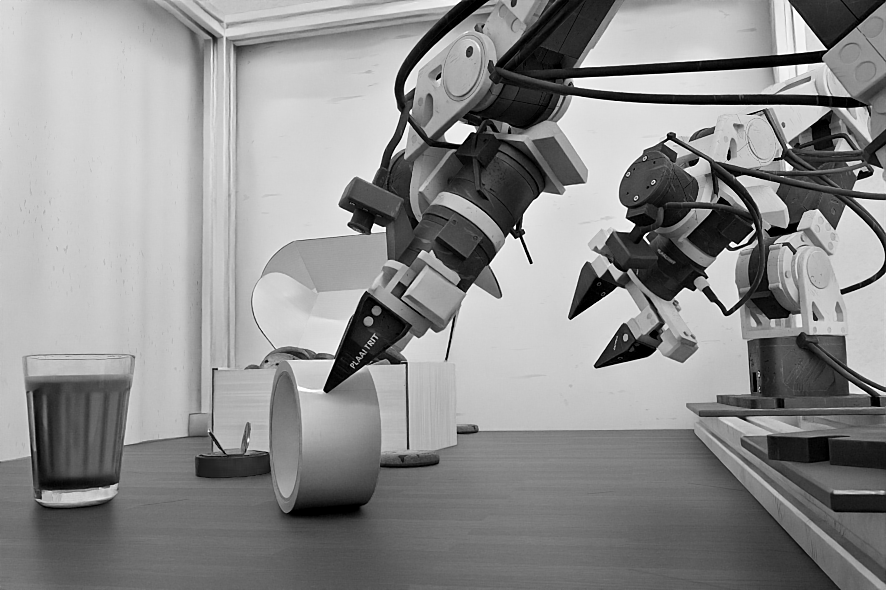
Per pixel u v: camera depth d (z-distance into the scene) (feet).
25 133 3.160
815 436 0.943
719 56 3.933
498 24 1.659
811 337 2.458
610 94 1.318
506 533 1.332
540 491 1.816
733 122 2.368
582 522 1.416
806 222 2.549
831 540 0.969
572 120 4.052
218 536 1.367
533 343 4.023
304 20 4.301
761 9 3.919
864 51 1.048
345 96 4.407
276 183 4.425
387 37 4.363
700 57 3.935
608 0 1.636
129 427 3.665
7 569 1.152
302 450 1.485
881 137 1.047
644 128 3.993
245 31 4.382
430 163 1.840
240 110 4.564
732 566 1.067
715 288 3.800
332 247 3.558
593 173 3.998
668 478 1.989
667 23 4.003
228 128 4.399
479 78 1.646
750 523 1.368
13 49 3.108
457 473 2.205
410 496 1.787
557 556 1.152
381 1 4.211
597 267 2.685
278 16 4.354
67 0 3.459
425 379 2.899
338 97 4.415
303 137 4.428
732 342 3.772
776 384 2.487
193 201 4.387
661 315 2.446
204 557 1.202
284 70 4.488
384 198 1.679
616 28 4.070
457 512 1.556
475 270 1.725
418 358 3.272
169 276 4.099
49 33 3.349
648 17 4.039
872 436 0.923
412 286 1.476
